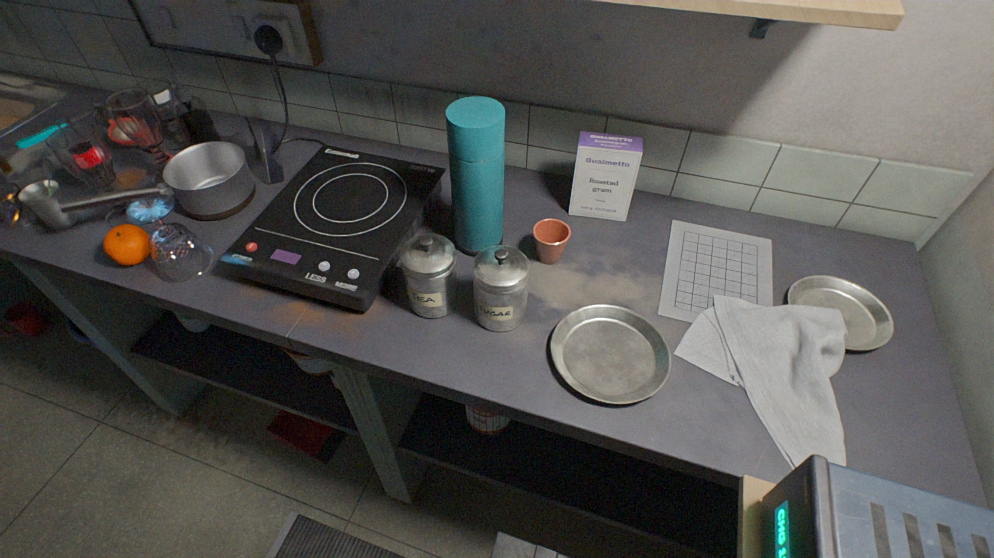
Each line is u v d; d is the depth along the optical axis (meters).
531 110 1.018
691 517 1.099
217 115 1.313
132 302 1.405
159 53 1.251
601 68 0.922
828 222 0.971
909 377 0.766
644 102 0.940
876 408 0.736
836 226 0.971
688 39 0.839
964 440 0.702
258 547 1.424
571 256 0.949
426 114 1.111
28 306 1.931
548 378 0.786
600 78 0.936
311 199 0.982
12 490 1.553
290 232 0.924
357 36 1.045
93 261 0.984
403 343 0.837
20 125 1.311
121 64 1.325
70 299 1.239
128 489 1.542
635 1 0.626
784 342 0.774
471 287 0.909
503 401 0.763
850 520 0.442
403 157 1.166
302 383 1.345
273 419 1.622
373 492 1.512
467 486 1.514
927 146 0.833
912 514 0.444
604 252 0.953
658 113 0.946
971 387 0.752
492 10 0.914
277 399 1.317
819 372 0.728
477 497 1.492
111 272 0.964
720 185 0.993
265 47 1.022
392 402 1.120
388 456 1.241
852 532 0.436
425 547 1.410
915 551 0.425
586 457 1.192
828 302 0.860
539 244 0.899
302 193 0.994
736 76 0.854
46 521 1.490
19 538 1.463
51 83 1.455
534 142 1.069
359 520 1.462
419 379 0.796
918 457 0.689
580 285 0.903
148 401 1.733
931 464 0.682
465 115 0.776
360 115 1.176
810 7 0.572
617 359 0.802
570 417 0.743
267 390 1.335
